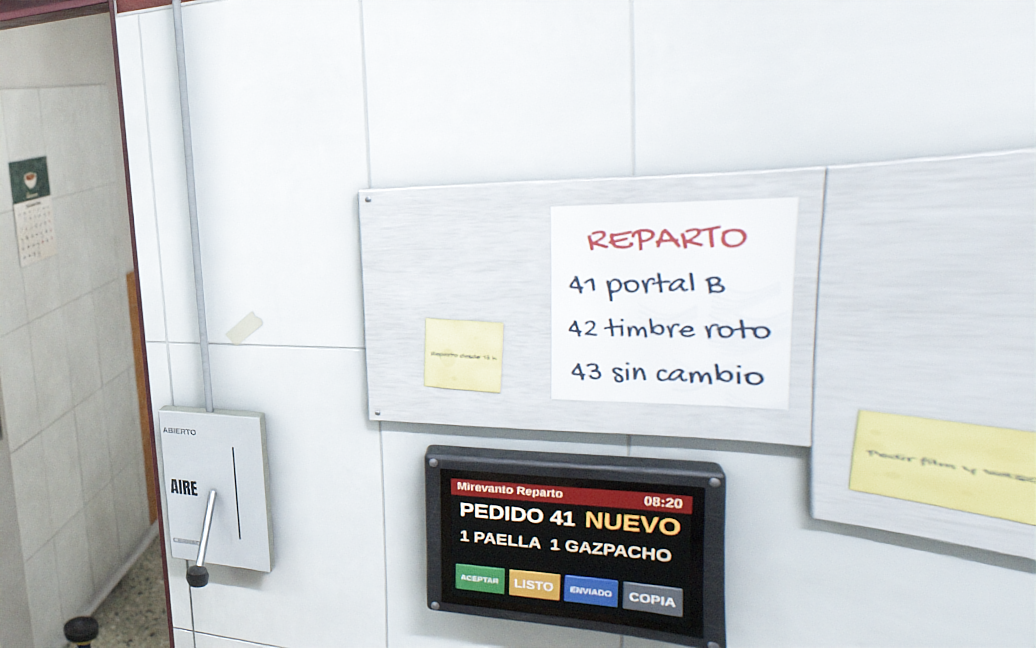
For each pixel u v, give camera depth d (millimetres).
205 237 1043
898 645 816
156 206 1065
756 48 759
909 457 769
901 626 812
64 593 3254
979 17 713
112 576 3596
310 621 1083
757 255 779
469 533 932
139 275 1096
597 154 835
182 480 1096
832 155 752
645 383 843
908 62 727
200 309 1041
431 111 899
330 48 933
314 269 990
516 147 868
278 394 1041
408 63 900
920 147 733
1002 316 732
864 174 738
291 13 944
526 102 855
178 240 1060
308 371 1018
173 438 1090
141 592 3489
